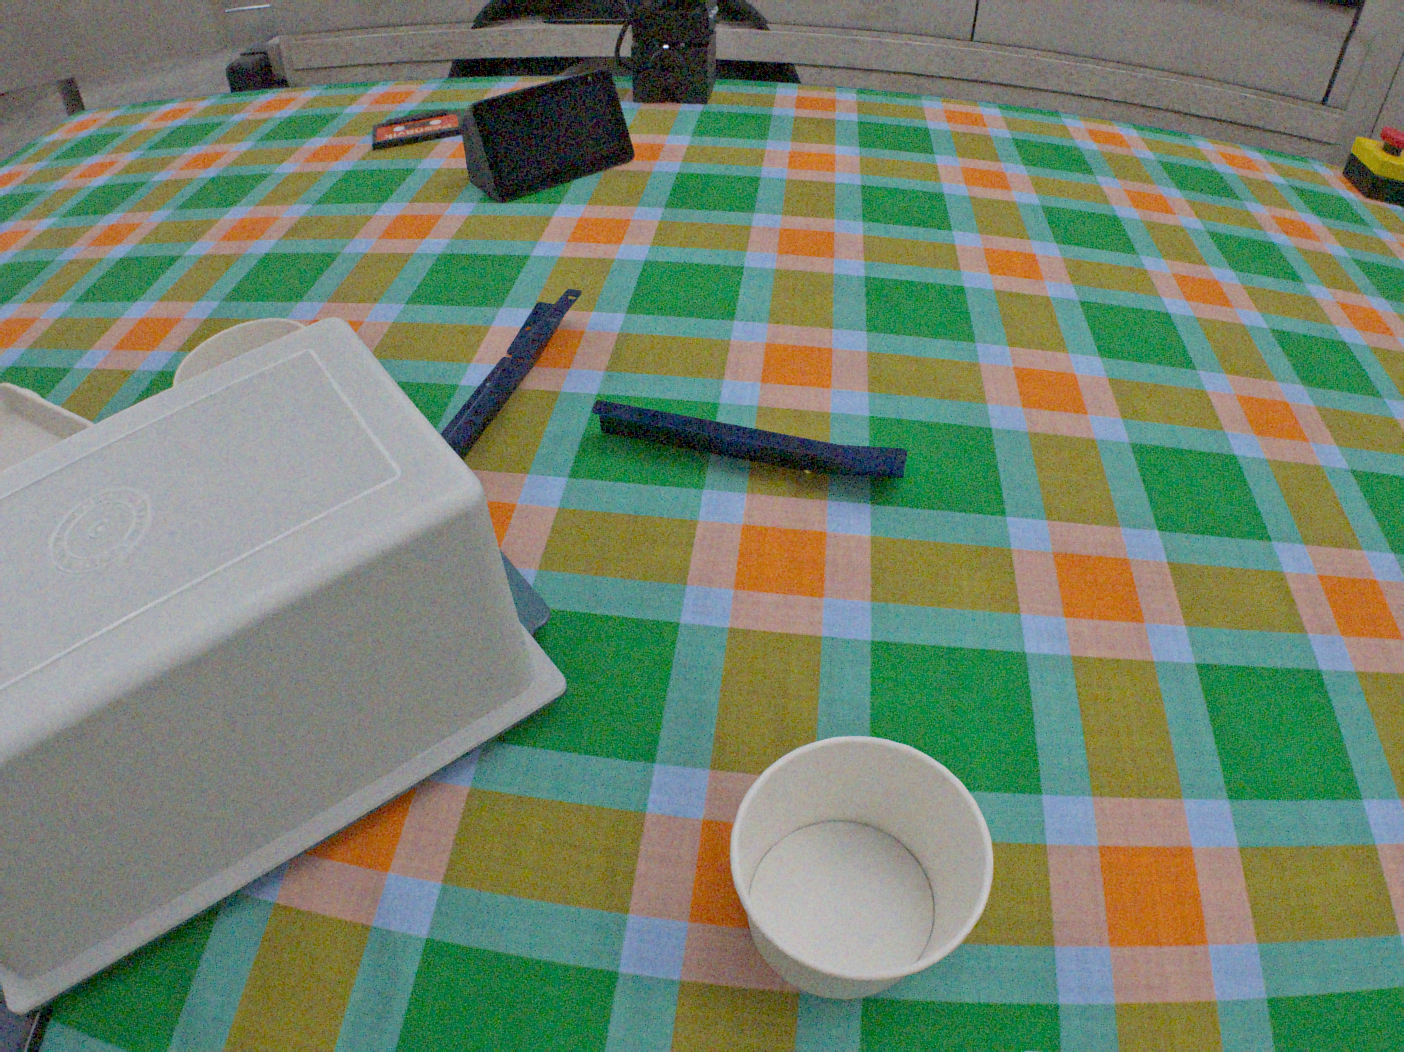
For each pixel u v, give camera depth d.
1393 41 1.365
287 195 0.773
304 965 0.300
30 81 1.668
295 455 0.301
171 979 0.289
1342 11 1.351
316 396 0.325
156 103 1.032
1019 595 0.437
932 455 0.511
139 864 0.272
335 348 0.348
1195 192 0.810
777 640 0.417
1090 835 0.344
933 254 0.682
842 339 0.593
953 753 0.374
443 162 0.811
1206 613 0.427
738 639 0.418
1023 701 0.392
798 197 0.749
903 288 0.643
